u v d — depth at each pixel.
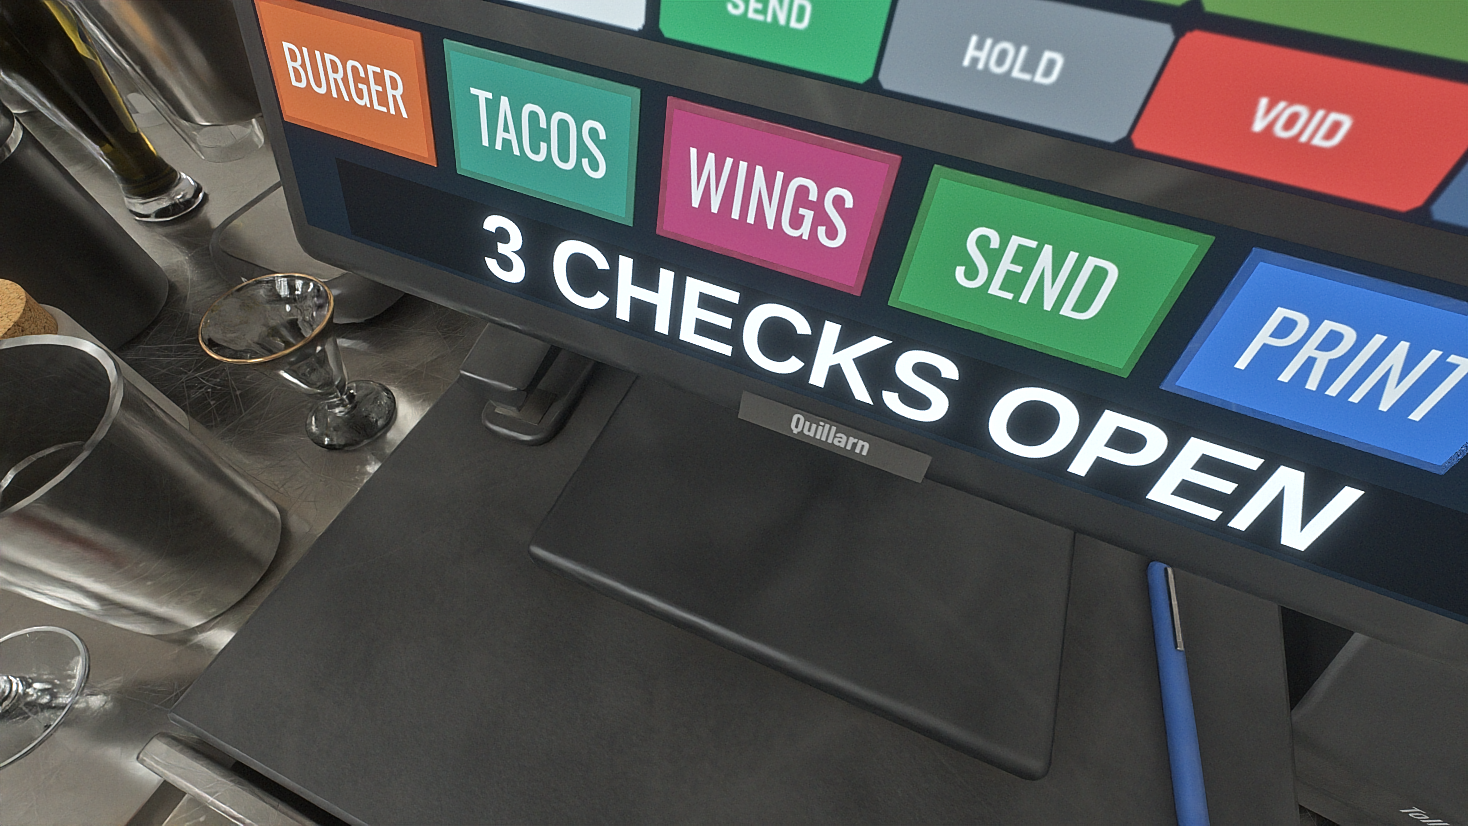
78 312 0.441
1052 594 0.257
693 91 0.128
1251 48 0.095
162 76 0.366
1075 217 0.114
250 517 0.362
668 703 0.246
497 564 0.276
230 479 0.353
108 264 0.451
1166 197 0.109
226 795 0.226
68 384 0.318
